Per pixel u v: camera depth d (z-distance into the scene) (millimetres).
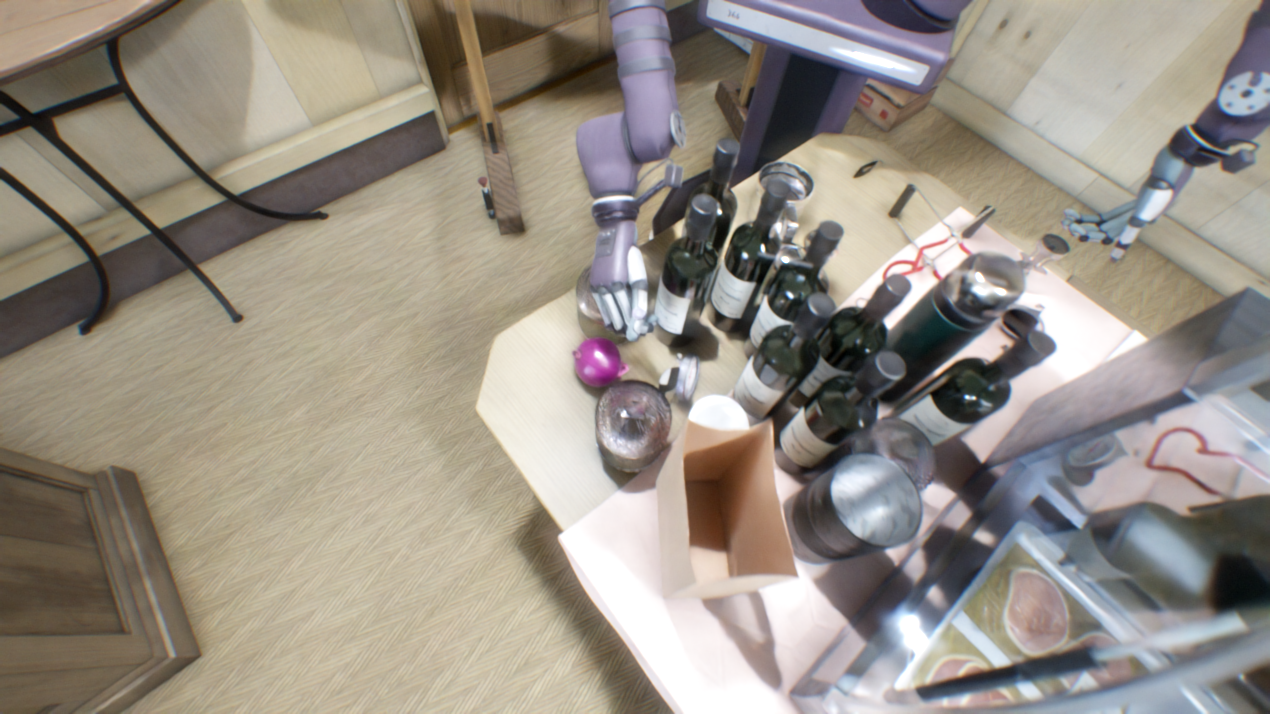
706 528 710
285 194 1764
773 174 978
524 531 1370
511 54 2081
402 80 1785
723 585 466
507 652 1232
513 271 1788
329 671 1192
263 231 1804
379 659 1210
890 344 730
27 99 1206
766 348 626
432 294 1724
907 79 877
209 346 1587
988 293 570
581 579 704
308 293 1701
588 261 1826
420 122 1910
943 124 2315
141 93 1342
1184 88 1707
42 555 1016
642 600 663
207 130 1503
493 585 1302
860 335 628
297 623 1237
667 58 608
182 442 1436
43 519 1071
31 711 965
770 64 1262
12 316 1470
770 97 1329
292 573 1290
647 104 611
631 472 745
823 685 553
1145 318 1831
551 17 2094
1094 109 1931
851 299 918
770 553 502
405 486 1411
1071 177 2097
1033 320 850
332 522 1355
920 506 544
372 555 1321
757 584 478
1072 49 1887
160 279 1683
